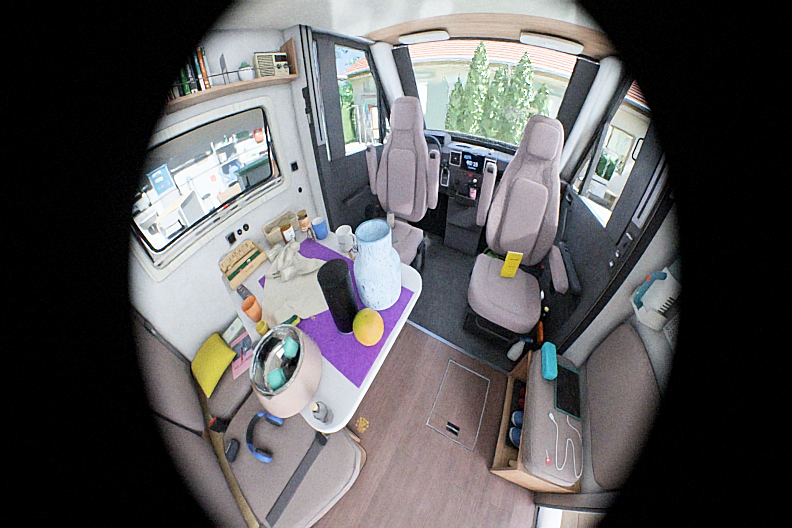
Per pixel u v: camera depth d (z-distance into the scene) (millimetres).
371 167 1422
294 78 771
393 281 603
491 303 1002
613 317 556
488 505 672
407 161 1300
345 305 515
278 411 382
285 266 794
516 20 574
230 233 817
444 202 2204
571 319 736
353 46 973
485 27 735
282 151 971
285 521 377
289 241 925
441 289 1734
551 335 974
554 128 720
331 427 401
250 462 476
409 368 1245
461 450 883
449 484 768
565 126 1017
